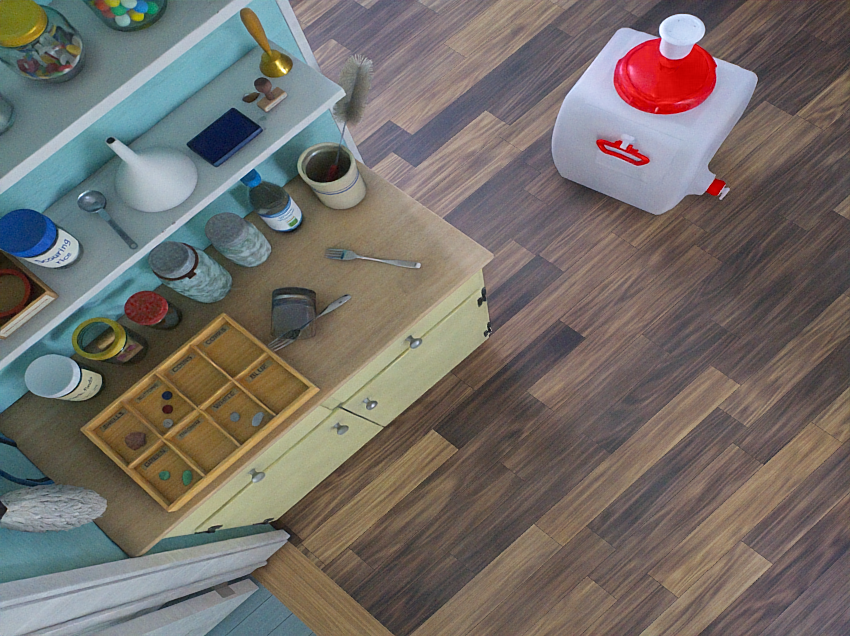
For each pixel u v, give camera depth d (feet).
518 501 6.941
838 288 7.157
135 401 4.617
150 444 4.533
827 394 6.904
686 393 7.043
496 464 7.054
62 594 3.552
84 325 4.382
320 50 8.518
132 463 4.430
